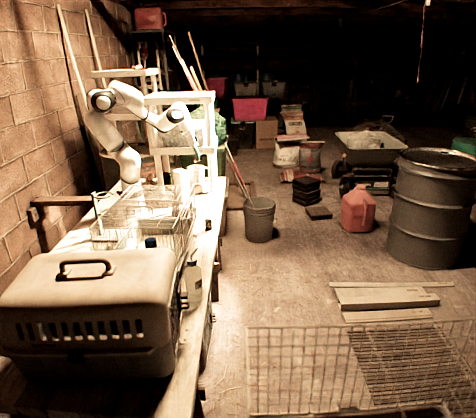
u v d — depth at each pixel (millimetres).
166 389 976
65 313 891
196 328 1193
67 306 892
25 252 2367
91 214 2093
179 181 2141
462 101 8521
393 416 798
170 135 2259
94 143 3392
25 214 2378
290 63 10100
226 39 9962
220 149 3005
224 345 2160
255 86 7493
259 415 807
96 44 3567
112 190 2464
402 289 2585
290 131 6462
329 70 9860
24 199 2370
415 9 5194
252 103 6330
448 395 1741
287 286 2683
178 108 2020
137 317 903
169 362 986
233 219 3793
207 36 9939
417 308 2385
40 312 888
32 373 972
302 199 4093
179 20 7526
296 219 3763
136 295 908
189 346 1121
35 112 2498
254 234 3272
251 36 9917
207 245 1709
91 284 959
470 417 495
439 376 1863
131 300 900
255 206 3441
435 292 2564
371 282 2707
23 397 937
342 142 4217
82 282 969
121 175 1952
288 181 4812
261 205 3436
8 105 2177
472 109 8095
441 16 6241
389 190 4320
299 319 2351
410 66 11106
